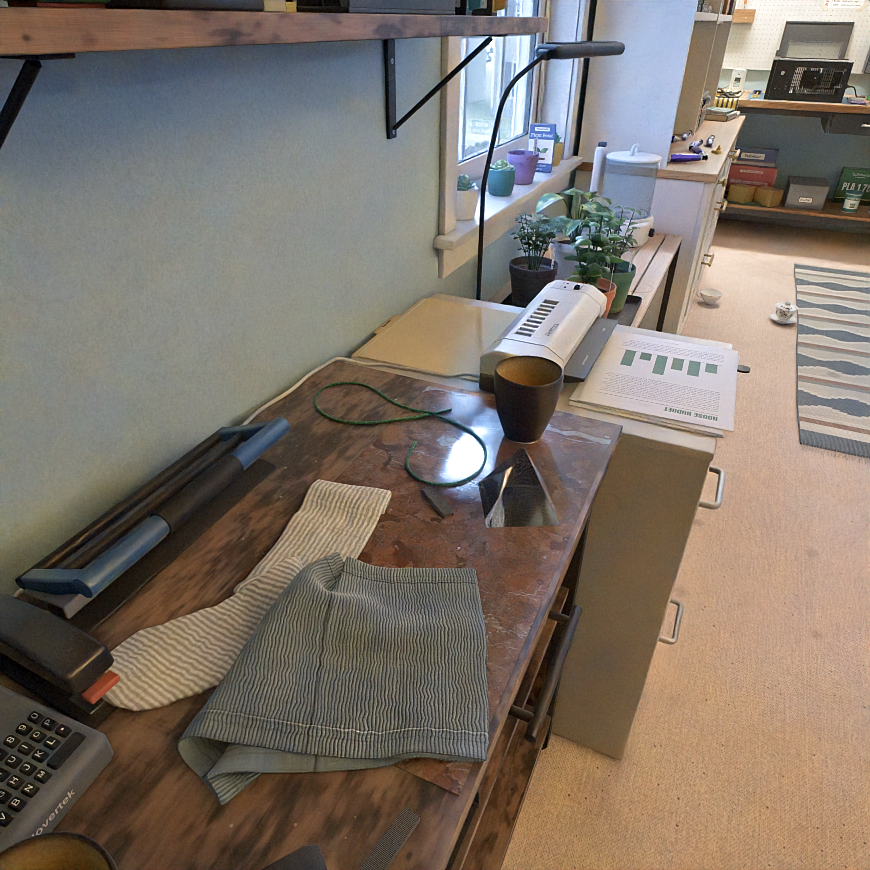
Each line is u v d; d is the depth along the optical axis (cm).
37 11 32.2
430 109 117.8
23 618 50.9
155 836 43.1
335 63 89.4
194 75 68.2
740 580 165.9
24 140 54.0
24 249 56.2
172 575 63.1
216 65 70.5
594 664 114.7
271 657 51.9
